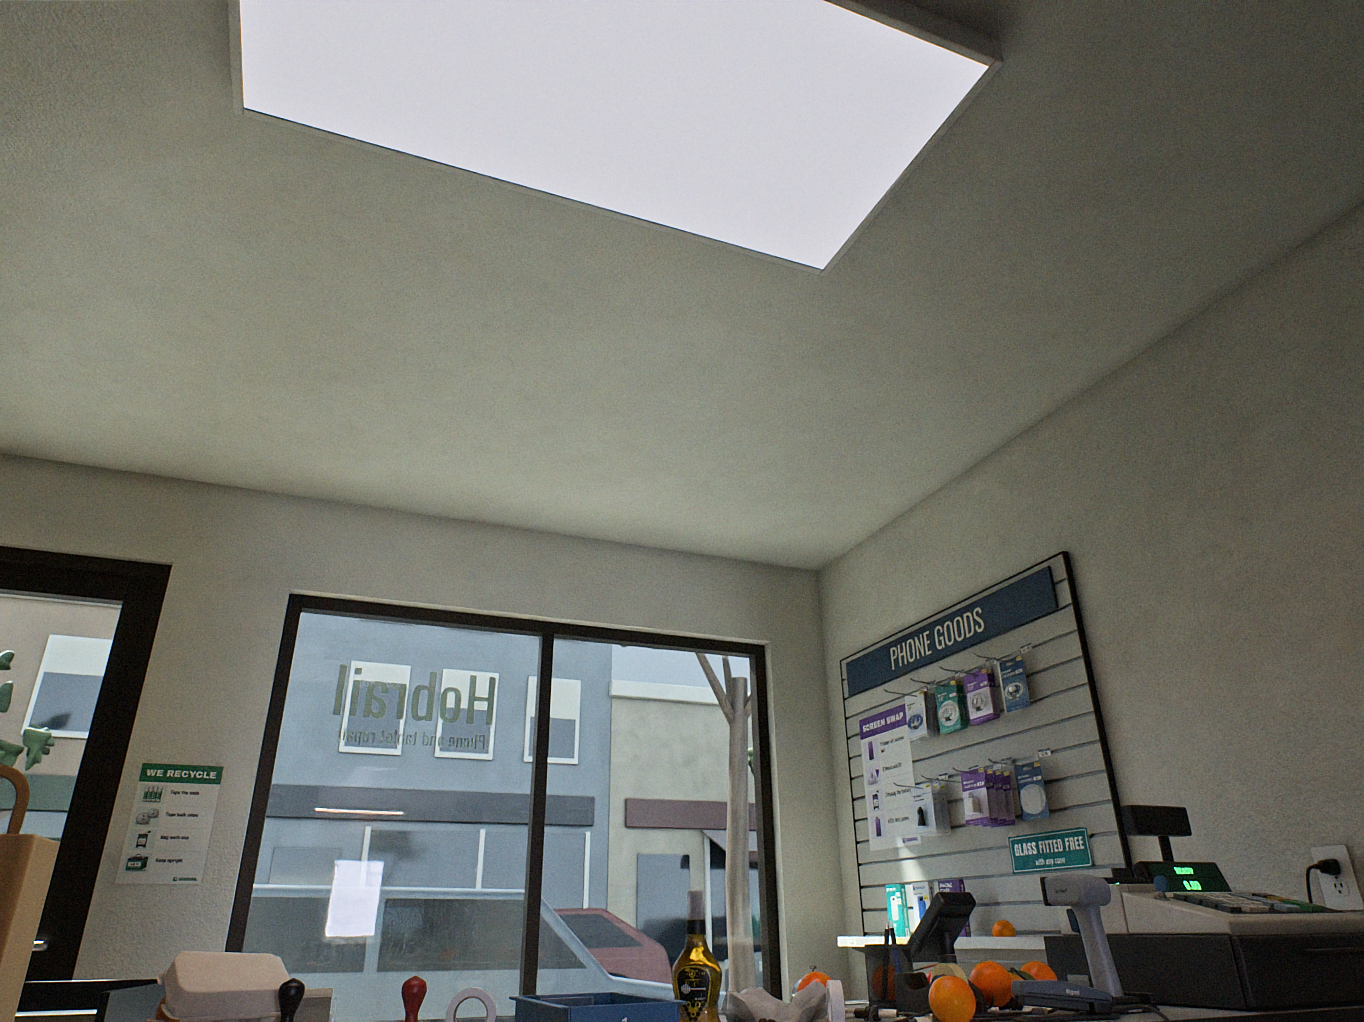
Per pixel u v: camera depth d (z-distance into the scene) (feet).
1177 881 5.717
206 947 8.339
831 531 11.467
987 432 9.222
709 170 5.751
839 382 8.338
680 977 3.766
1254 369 6.920
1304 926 4.895
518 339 7.662
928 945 5.647
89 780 8.635
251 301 7.152
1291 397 6.611
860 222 6.195
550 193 5.908
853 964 10.554
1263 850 6.304
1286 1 4.942
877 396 8.567
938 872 9.325
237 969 3.827
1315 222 6.513
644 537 11.556
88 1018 6.330
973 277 7.014
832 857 11.091
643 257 6.752
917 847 9.697
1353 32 5.120
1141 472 7.767
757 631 11.953
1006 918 8.357
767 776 11.364
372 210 6.273
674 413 8.795
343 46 4.910
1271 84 5.432
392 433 9.067
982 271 6.951
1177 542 7.328
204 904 8.463
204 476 9.853
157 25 4.976
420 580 10.479
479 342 7.693
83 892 8.229
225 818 8.800
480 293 7.104
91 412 8.623
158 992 6.155
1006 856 8.474
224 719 9.136
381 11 4.727
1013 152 5.884
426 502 10.527
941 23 4.956
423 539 10.688
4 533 9.035
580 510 10.788
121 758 8.749
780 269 6.897
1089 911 4.771
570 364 8.011
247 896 8.755
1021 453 9.200
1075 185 6.155
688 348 7.816
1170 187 6.183
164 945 8.225
